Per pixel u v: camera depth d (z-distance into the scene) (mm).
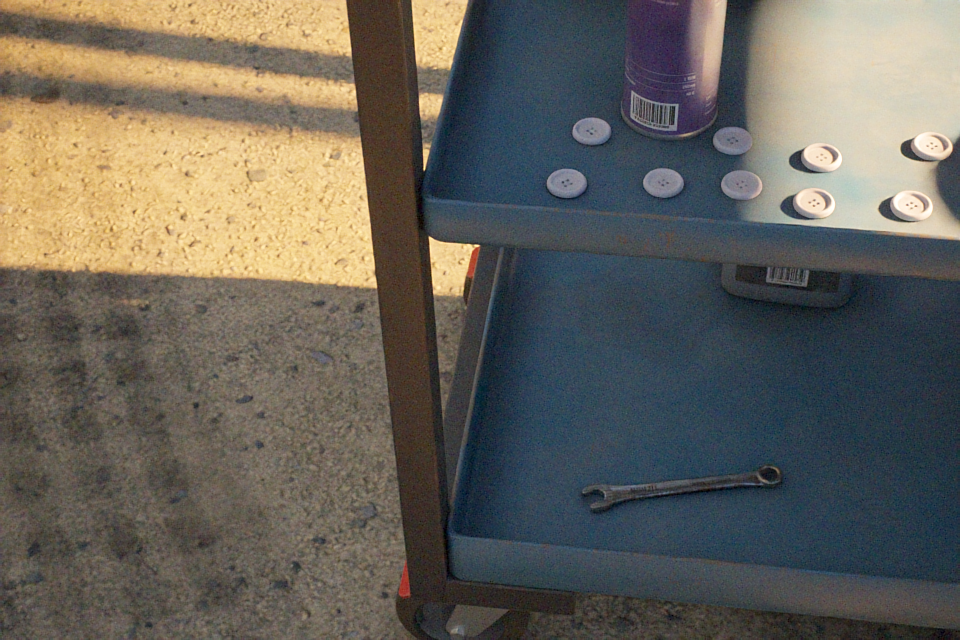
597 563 1119
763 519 1186
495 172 959
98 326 1579
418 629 1283
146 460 1462
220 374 1531
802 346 1303
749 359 1295
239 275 1622
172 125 1789
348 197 1698
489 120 992
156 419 1495
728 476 1208
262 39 1893
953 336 1306
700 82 948
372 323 1571
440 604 1271
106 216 1689
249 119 1792
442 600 1179
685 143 972
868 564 1156
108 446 1474
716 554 1166
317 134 1771
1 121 1803
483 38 1049
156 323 1580
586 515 1194
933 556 1159
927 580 1086
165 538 1401
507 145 975
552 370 1293
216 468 1453
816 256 887
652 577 1122
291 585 1363
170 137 1775
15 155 1761
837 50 1030
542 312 1338
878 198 933
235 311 1588
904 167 951
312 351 1548
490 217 900
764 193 939
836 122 981
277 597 1355
